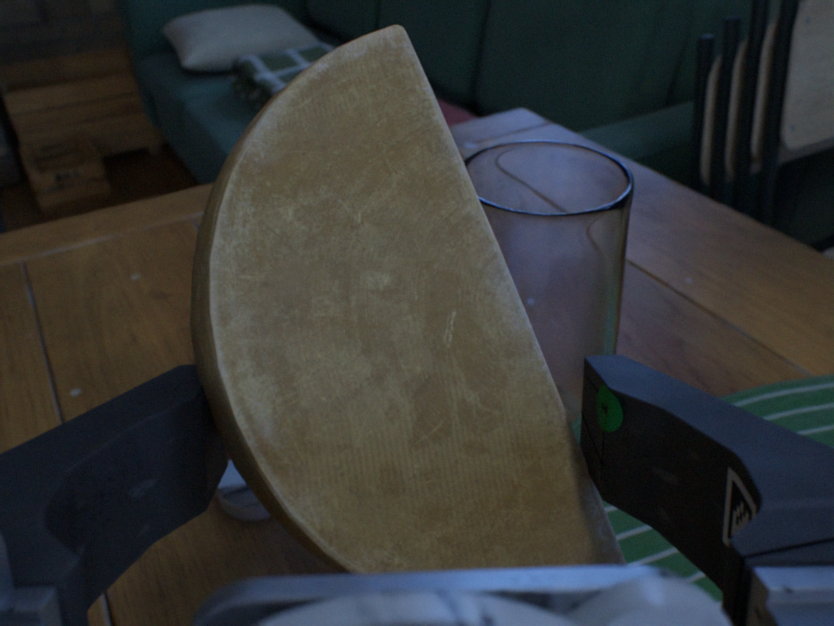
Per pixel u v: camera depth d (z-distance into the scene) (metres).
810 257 0.572
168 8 2.265
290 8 2.450
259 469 0.135
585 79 1.379
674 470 0.131
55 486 0.108
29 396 0.458
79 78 2.743
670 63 1.300
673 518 0.132
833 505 0.099
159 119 2.401
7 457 0.117
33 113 2.403
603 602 0.063
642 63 1.294
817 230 1.385
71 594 0.088
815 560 0.087
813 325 0.500
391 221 0.151
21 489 0.107
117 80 2.482
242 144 0.144
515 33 1.515
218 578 0.348
